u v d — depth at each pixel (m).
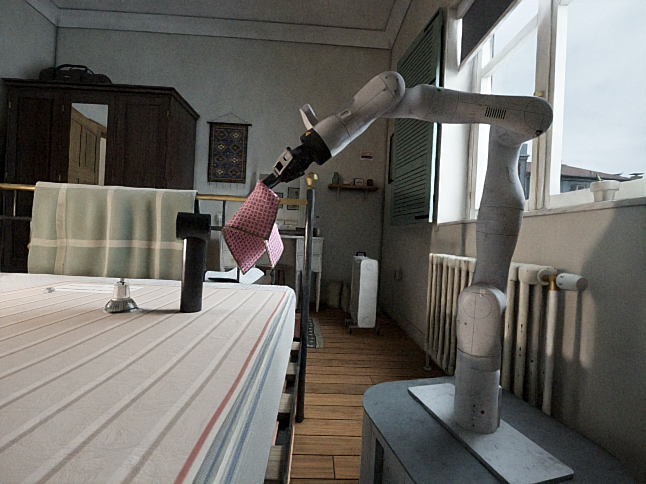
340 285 3.070
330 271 3.313
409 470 0.535
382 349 1.955
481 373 0.636
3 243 2.604
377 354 1.864
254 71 3.254
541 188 1.211
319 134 0.585
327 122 0.588
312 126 0.608
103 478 0.193
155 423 0.253
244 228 0.568
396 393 0.813
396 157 2.372
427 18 2.202
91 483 0.189
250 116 3.258
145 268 1.092
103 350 0.403
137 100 2.643
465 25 1.758
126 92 2.639
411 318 2.241
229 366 0.373
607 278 0.763
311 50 3.276
